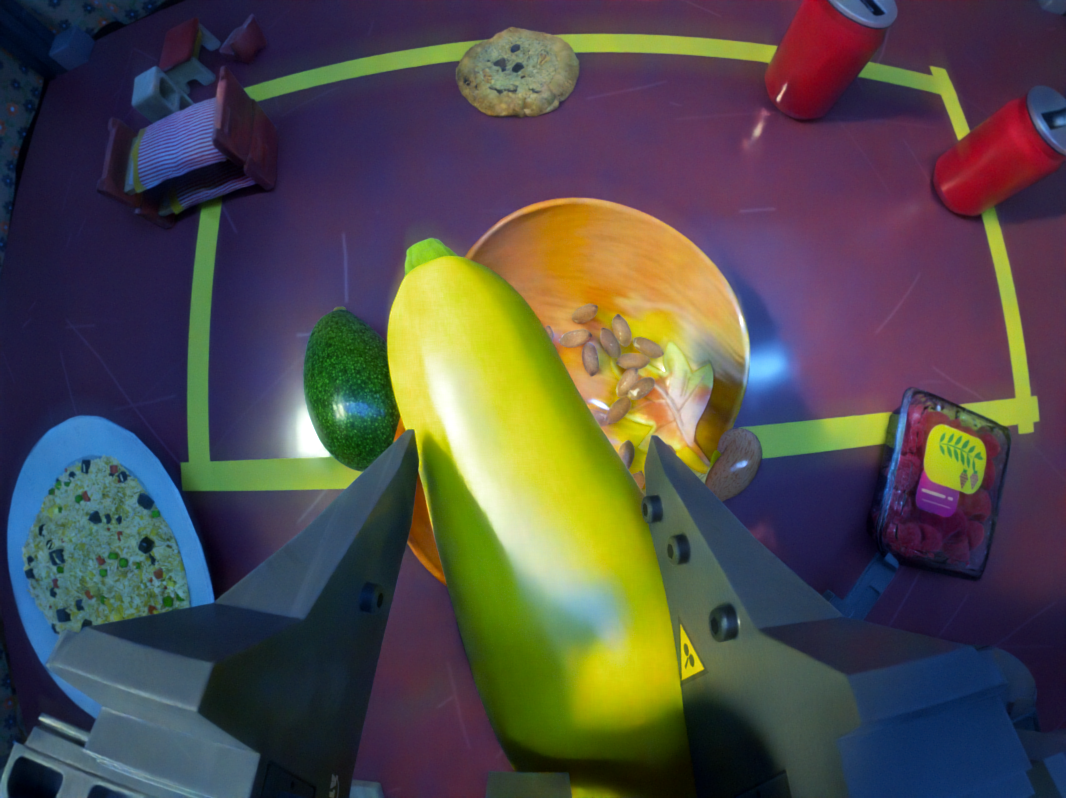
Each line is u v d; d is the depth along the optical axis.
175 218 0.369
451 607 0.332
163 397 0.356
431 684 0.329
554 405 0.117
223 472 0.348
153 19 0.399
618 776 0.087
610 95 0.356
